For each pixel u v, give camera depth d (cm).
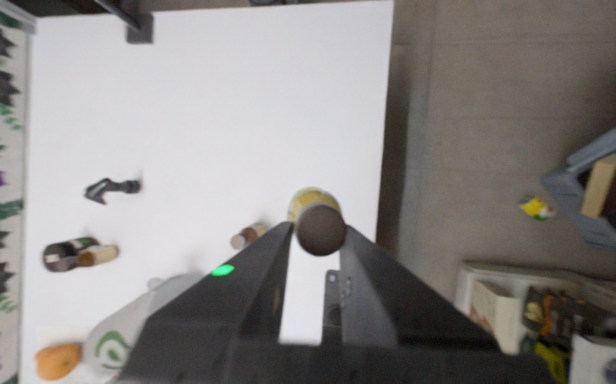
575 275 94.9
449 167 108.0
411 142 110.3
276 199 44.6
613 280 99.1
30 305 54.2
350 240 10.0
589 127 99.3
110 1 40.8
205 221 47.0
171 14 47.2
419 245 110.7
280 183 44.5
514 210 104.3
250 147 45.2
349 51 42.0
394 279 6.3
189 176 47.3
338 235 10.9
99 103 50.3
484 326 85.8
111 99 49.8
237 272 6.4
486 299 85.7
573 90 99.9
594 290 89.6
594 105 98.9
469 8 105.4
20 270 53.8
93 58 50.3
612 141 68.5
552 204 102.0
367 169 42.0
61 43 51.4
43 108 52.5
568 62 100.0
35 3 141.7
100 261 46.1
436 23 107.7
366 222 42.2
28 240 53.9
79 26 50.6
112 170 50.1
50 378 46.2
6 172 50.4
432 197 109.4
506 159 104.3
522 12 102.3
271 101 44.4
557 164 101.4
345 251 10.7
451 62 107.0
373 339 5.5
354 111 42.1
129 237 49.8
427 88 108.8
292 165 44.0
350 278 9.0
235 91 45.5
